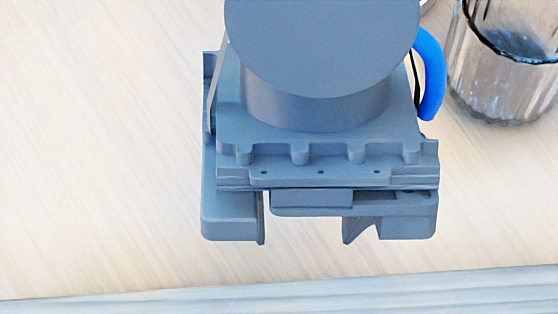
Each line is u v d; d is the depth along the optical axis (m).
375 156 0.486
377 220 0.496
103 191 0.675
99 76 0.693
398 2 0.388
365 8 0.390
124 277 0.662
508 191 0.672
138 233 0.669
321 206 0.482
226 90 0.514
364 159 0.482
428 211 0.483
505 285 0.613
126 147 0.682
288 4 0.389
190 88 0.690
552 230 0.666
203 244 0.666
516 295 0.612
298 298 0.613
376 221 0.499
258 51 0.398
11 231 0.670
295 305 0.612
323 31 0.394
